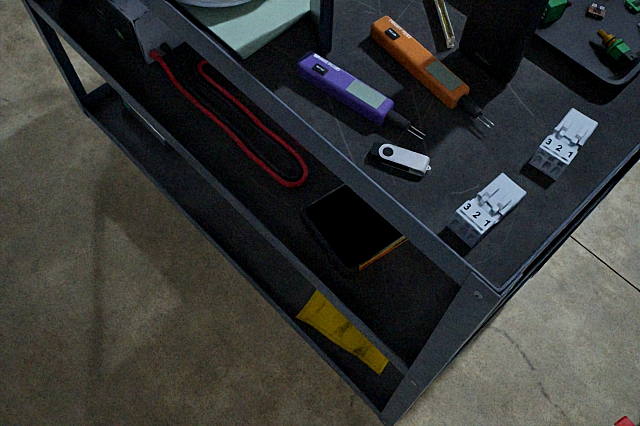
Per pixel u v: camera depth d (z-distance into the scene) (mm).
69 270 1508
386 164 626
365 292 963
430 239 556
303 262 985
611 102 667
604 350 1437
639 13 722
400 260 989
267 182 1051
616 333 1456
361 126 648
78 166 1644
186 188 1476
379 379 1276
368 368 1286
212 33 704
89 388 1380
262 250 1405
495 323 1462
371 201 600
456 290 967
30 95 1748
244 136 1083
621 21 716
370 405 1234
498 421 1360
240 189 1044
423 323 942
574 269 1529
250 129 1100
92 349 1420
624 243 1563
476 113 639
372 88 645
